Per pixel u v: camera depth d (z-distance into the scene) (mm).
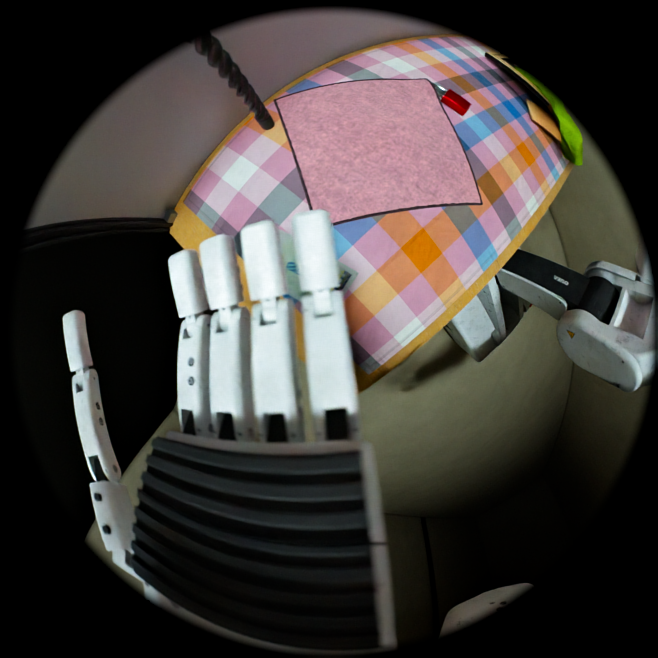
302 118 160
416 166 185
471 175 175
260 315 68
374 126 162
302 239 60
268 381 60
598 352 103
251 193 215
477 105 99
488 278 241
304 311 67
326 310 69
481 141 141
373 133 168
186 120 89
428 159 177
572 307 185
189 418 60
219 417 59
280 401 58
